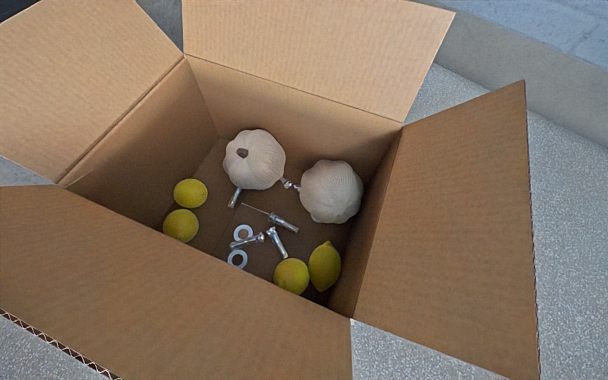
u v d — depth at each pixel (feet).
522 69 2.058
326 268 1.306
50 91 0.916
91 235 0.691
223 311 0.585
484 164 0.714
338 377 0.517
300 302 0.732
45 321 0.416
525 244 0.534
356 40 1.013
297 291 1.256
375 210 1.017
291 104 1.297
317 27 1.035
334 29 1.019
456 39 2.225
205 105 1.605
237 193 1.638
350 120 1.227
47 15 0.911
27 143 0.872
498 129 0.745
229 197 1.682
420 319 0.606
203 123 1.653
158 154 1.365
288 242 1.551
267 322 0.601
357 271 0.919
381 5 0.930
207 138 1.761
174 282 0.623
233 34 1.161
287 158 1.784
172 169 1.521
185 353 0.449
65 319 0.432
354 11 0.966
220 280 0.699
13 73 0.848
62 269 0.537
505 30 1.964
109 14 1.053
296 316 0.663
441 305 0.589
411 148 0.993
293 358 0.523
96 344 0.409
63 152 0.942
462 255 0.617
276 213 1.654
